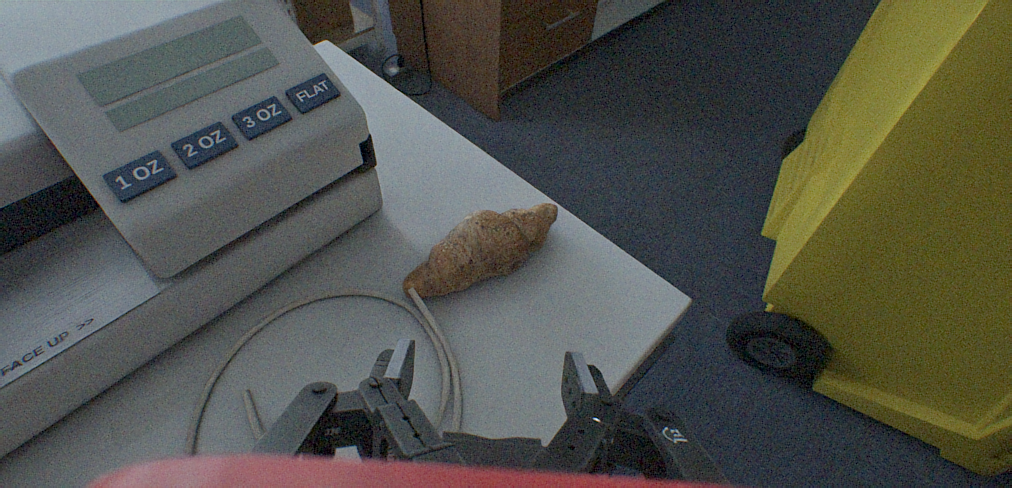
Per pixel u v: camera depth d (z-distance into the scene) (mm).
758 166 1700
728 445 1097
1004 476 1062
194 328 393
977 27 622
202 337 403
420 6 1802
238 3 396
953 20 750
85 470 337
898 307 934
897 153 764
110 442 349
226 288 395
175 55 363
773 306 1118
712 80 2041
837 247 920
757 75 2069
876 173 799
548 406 369
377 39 2113
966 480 1056
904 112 724
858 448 1096
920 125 723
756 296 1354
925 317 919
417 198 508
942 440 1045
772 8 2466
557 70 2072
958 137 708
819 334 1099
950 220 786
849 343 1051
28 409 327
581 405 184
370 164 439
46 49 343
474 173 533
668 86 2009
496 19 1557
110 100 336
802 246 959
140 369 385
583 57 2146
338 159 408
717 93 1981
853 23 2374
